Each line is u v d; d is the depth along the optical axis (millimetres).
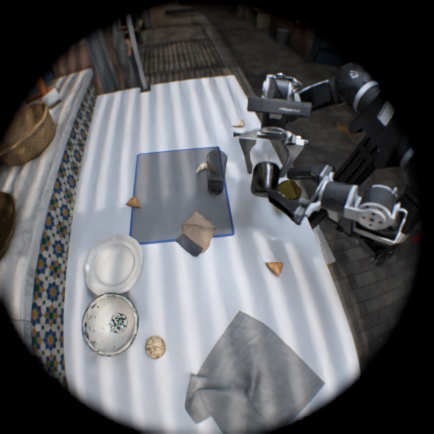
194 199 684
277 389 430
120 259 587
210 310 525
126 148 812
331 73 2716
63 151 725
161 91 1010
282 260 583
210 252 599
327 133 2028
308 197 1647
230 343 485
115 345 466
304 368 449
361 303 1240
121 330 502
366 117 386
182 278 566
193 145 809
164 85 1039
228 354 473
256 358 451
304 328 496
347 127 2077
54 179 656
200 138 827
